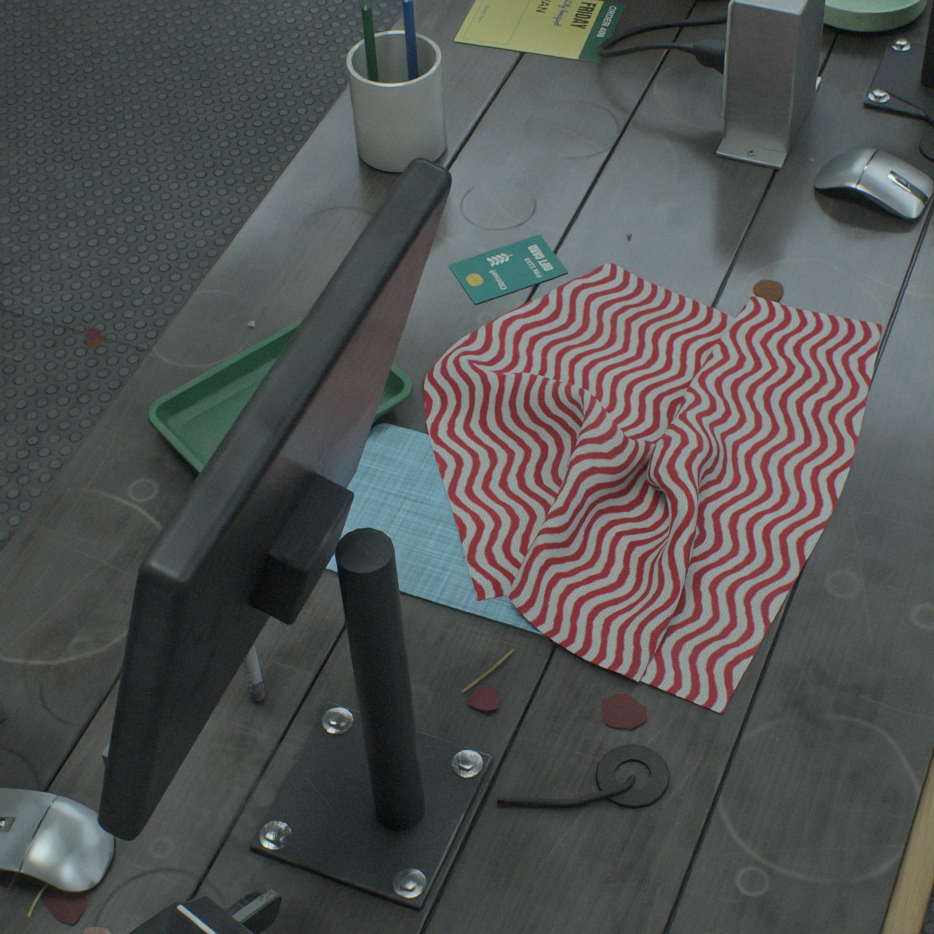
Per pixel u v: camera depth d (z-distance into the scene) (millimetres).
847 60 1673
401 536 1307
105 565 1304
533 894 1111
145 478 1360
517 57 1700
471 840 1139
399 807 1118
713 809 1147
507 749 1189
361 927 1101
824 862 1115
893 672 1209
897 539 1286
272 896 927
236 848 1142
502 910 1104
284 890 1121
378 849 1130
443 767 1169
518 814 1150
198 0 3424
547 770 1171
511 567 1281
